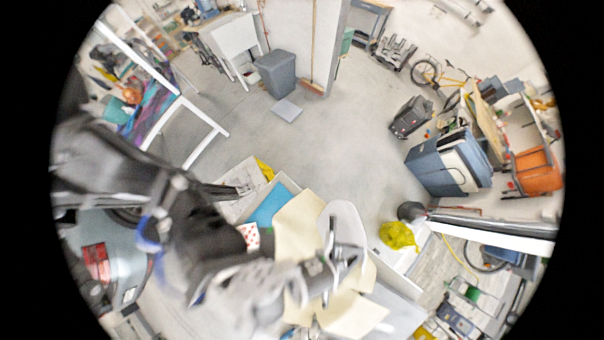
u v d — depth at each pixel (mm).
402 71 1528
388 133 1222
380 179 1113
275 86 1059
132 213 542
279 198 390
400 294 266
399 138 1184
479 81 494
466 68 731
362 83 1388
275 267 104
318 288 98
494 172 433
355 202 1071
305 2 421
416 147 1041
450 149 623
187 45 1905
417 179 1110
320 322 228
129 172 62
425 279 836
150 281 727
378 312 217
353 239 223
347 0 337
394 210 1046
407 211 869
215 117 1278
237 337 666
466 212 568
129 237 406
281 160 1152
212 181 1107
